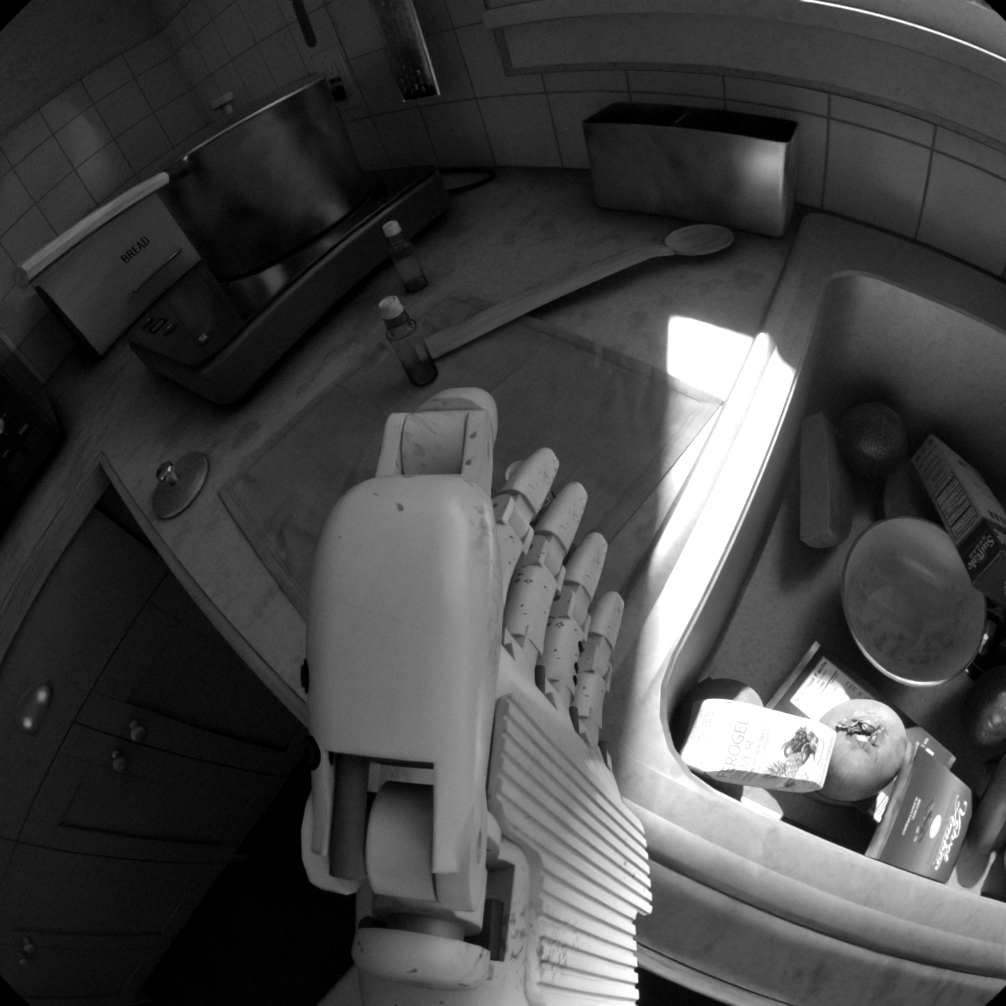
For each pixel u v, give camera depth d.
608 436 0.303
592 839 0.085
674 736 0.317
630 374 0.326
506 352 0.366
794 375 0.293
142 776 0.660
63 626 0.488
